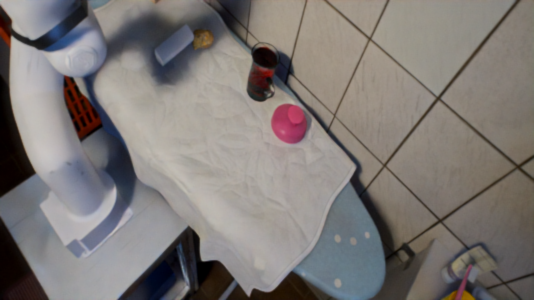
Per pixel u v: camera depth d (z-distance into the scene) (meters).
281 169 0.668
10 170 1.434
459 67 0.507
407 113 0.618
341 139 0.792
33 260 0.687
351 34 0.622
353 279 0.592
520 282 0.622
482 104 0.510
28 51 0.511
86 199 0.629
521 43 0.435
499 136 0.516
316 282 0.581
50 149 0.512
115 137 0.850
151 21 0.790
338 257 0.606
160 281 1.103
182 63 0.748
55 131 0.526
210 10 0.842
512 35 0.438
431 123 0.591
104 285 0.689
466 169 0.585
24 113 0.532
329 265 0.596
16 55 0.512
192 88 0.720
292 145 0.700
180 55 0.758
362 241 0.629
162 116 0.667
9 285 1.239
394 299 0.730
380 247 0.631
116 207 0.713
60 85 0.582
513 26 0.433
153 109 0.669
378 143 0.710
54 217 0.661
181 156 0.634
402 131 0.647
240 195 0.621
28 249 0.695
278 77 0.851
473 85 0.505
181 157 0.634
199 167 0.633
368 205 0.842
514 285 0.636
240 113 0.713
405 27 0.538
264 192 0.637
